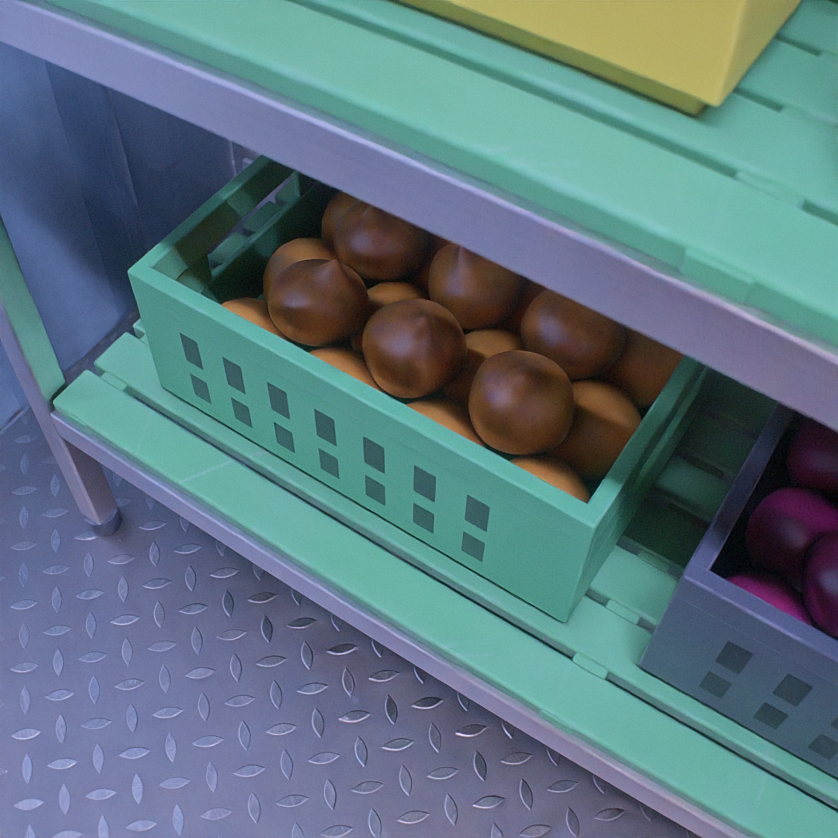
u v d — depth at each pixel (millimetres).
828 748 553
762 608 507
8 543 890
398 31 363
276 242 763
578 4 319
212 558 886
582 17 322
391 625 653
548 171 316
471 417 628
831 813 572
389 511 657
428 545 673
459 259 666
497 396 609
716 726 604
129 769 777
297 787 774
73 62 404
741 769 589
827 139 331
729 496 545
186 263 667
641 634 639
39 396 729
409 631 644
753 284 295
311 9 379
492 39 358
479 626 641
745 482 550
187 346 657
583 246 318
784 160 323
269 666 831
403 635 649
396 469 612
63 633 842
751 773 587
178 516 910
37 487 924
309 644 843
